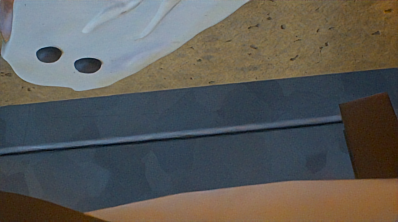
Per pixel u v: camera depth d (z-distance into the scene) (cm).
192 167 36.6
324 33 21.8
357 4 20.7
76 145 37.3
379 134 7.0
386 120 7.1
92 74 20.3
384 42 22.5
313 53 22.7
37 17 17.9
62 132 37.5
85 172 36.7
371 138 7.0
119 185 36.4
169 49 19.5
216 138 37.0
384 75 37.7
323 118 37.1
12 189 36.6
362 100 7.4
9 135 37.6
